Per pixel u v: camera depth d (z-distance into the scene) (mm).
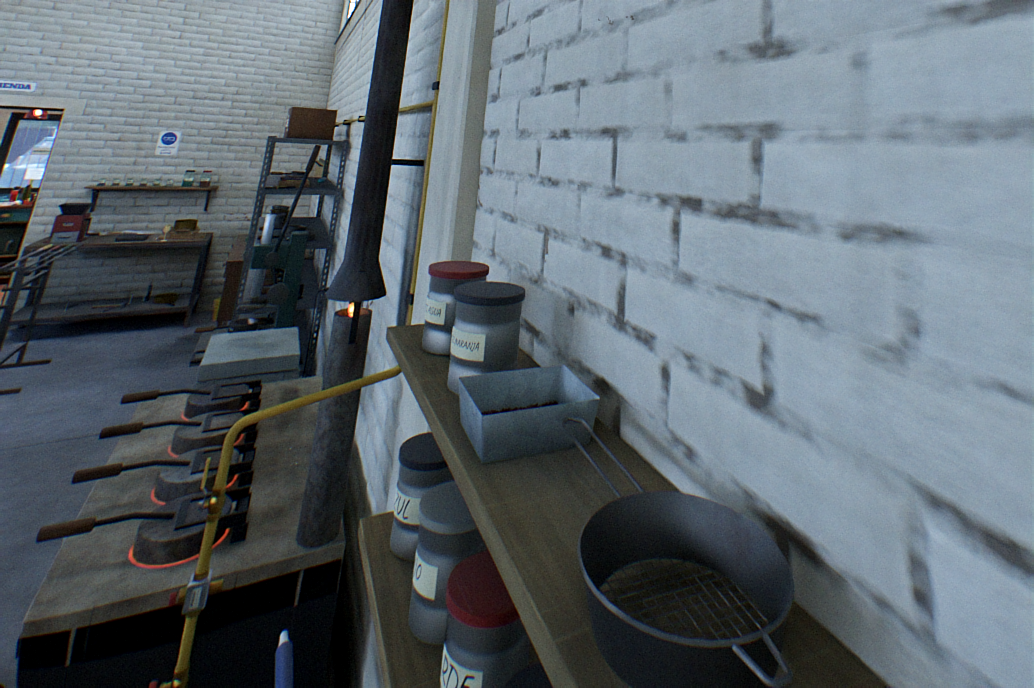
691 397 620
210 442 1991
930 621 395
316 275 4461
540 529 538
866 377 452
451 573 716
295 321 4544
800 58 568
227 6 7049
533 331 1001
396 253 2111
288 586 1512
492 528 540
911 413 418
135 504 1716
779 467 508
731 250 603
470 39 1480
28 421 3926
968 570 375
